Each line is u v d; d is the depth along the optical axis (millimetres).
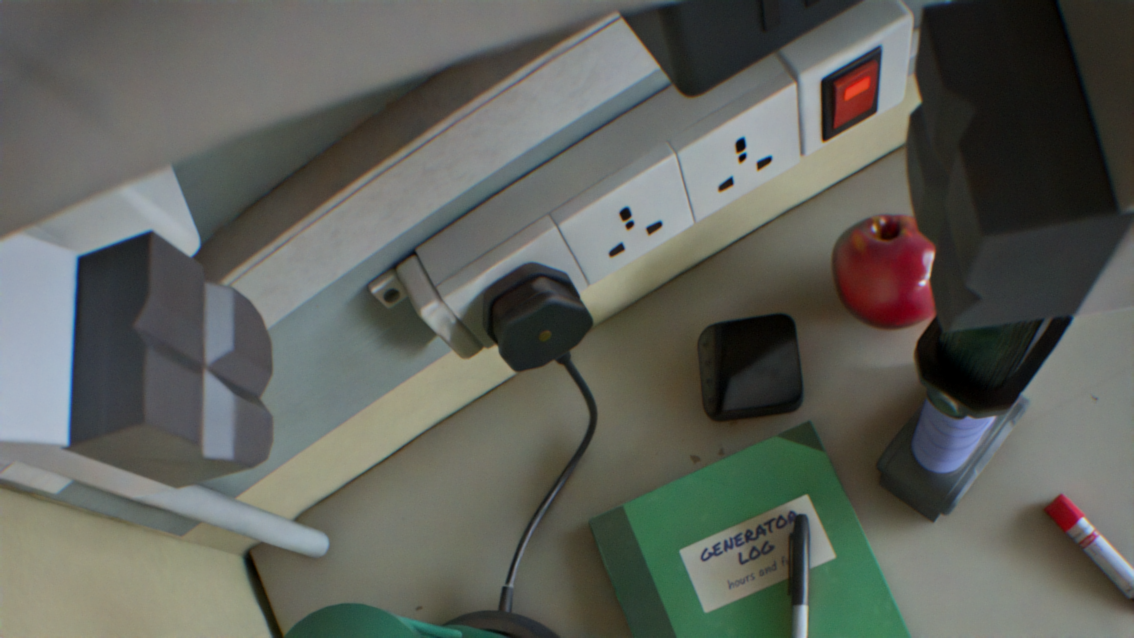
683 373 537
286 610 603
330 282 347
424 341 461
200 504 467
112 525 498
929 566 484
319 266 335
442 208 372
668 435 536
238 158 296
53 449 65
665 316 544
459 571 567
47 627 407
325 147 311
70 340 66
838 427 506
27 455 66
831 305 513
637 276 528
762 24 221
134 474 74
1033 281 52
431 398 552
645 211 383
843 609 484
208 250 323
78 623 430
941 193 58
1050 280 52
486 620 531
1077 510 450
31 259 64
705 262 539
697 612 508
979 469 448
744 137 362
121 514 470
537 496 557
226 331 75
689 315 539
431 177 318
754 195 498
